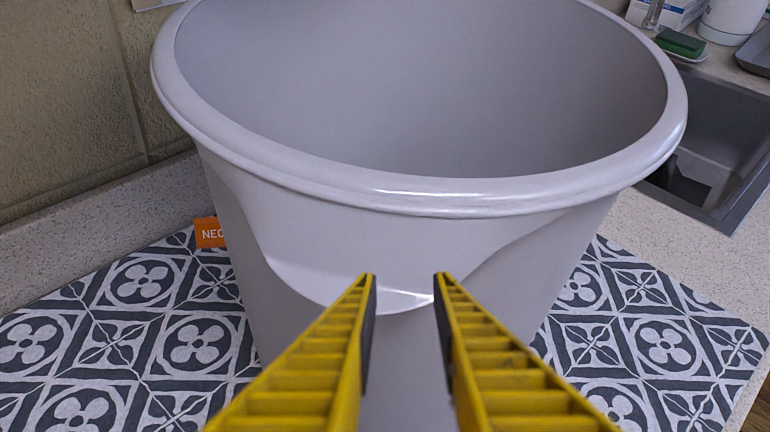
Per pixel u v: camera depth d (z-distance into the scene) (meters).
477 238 0.235
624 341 0.620
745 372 0.600
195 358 0.564
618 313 0.651
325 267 0.246
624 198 0.827
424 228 0.231
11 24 0.474
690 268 0.723
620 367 0.593
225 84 0.410
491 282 0.294
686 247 0.754
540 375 0.101
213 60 0.389
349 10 0.473
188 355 0.566
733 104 1.138
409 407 0.394
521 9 0.451
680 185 1.117
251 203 0.249
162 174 0.643
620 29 0.384
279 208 0.241
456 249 0.236
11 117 0.512
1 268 0.558
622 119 0.377
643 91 0.354
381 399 0.385
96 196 0.597
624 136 0.369
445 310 0.143
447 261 0.238
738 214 0.815
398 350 0.336
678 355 0.611
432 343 0.331
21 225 0.555
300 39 0.465
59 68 0.520
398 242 0.235
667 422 0.548
